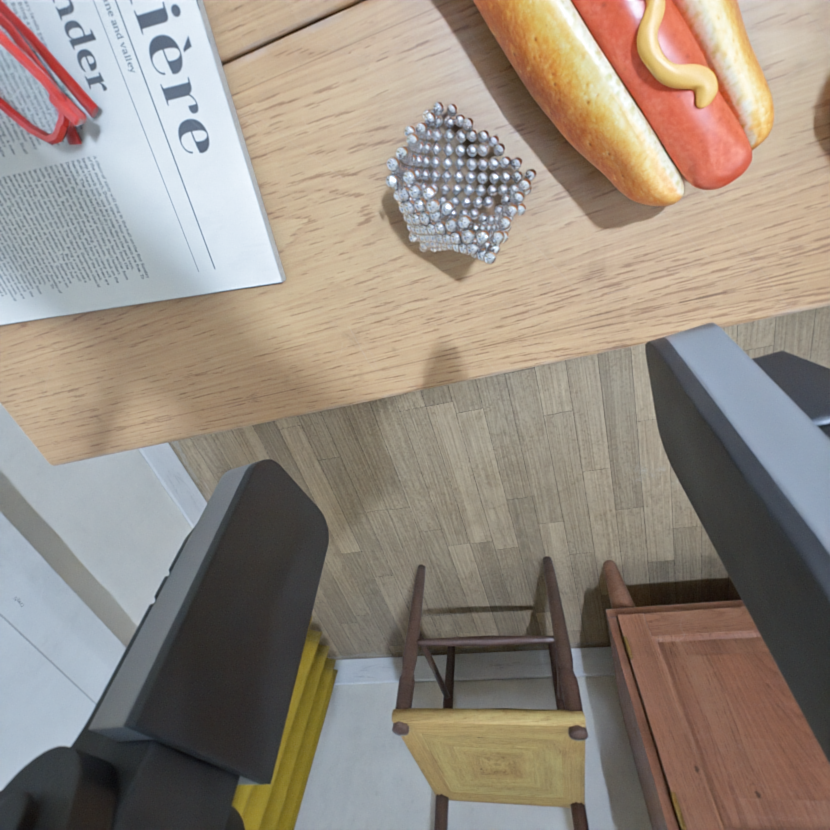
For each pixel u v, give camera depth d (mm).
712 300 204
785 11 155
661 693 920
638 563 1283
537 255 205
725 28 127
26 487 928
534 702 1406
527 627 1485
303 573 71
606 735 1278
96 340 260
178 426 283
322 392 256
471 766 1076
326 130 192
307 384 255
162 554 1216
